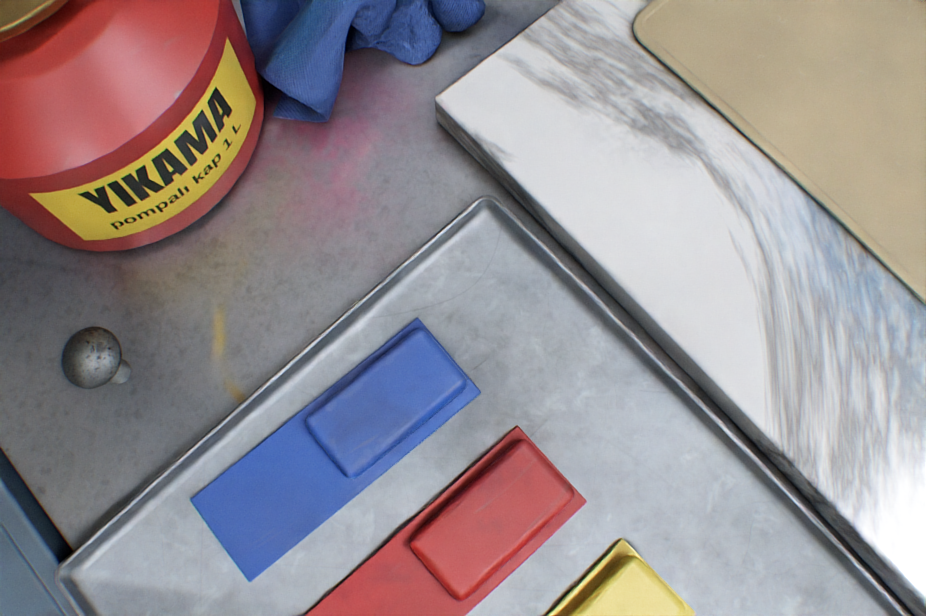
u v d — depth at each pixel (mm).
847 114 414
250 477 383
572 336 407
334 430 379
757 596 369
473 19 454
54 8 283
